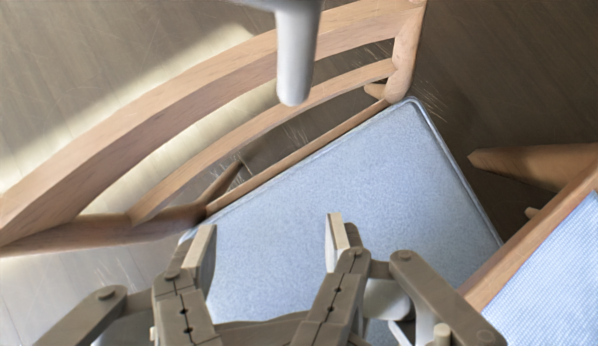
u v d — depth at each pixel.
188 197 1.035
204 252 0.164
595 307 0.386
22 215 0.293
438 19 1.253
